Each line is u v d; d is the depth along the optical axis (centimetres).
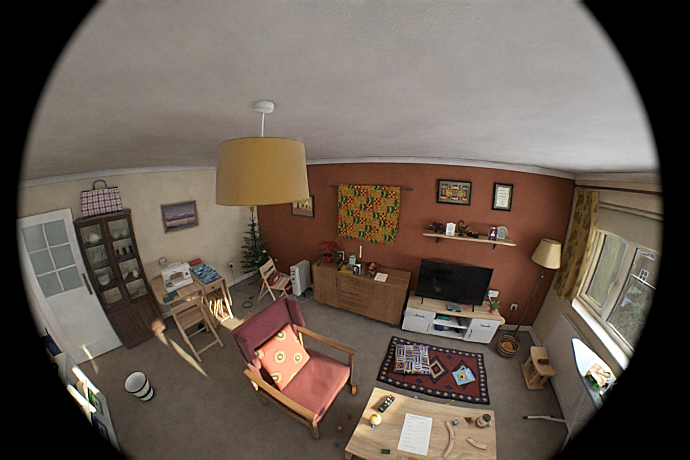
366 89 52.5
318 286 273.0
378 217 247.4
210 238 281.4
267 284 262.8
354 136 124.5
